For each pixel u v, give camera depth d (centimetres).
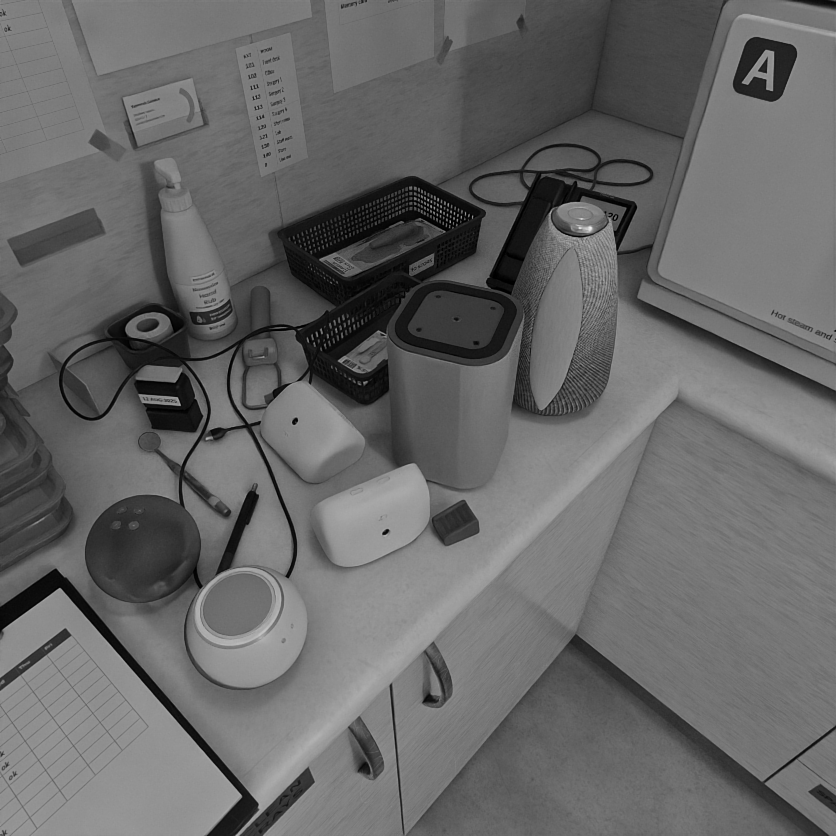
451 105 111.8
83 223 76.6
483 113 118.9
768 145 67.8
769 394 80.9
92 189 75.4
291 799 60.2
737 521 90.0
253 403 79.9
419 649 59.3
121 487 70.8
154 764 49.4
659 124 136.2
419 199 116.2
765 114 66.4
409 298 63.7
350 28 89.3
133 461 73.4
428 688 75.3
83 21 66.2
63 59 66.7
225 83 80.6
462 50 107.1
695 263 80.5
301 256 92.7
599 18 130.0
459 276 99.2
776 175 68.7
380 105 100.3
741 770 131.0
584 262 63.9
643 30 128.6
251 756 51.8
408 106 104.7
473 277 99.0
